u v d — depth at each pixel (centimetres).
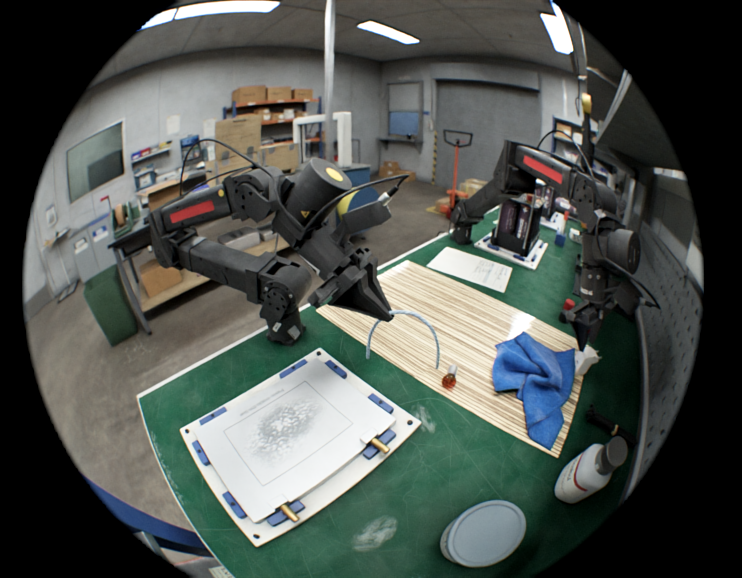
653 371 26.1
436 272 67.5
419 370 41.6
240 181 31.4
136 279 185.7
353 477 26.1
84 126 137.7
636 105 11.7
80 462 45.6
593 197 26.5
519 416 32.1
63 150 120.8
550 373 32.9
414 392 38.1
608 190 25.8
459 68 347.2
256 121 157.4
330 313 53.8
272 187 30.7
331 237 33.9
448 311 54.2
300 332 47.4
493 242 77.9
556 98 273.1
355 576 14.3
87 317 160.6
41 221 127.1
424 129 496.7
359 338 48.0
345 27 255.3
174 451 25.5
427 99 454.7
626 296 23.8
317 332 49.3
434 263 71.3
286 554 16.4
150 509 52.2
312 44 327.0
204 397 35.1
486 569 12.5
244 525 18.4
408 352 45.0
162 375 126.8
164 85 217.7
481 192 63.1
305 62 364.7
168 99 238.0
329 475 25.2
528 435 28.6
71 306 171.4
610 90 49.7
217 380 38.3
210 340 157.5
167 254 40.2
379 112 545.8
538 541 13.6
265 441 28.4
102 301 122.6
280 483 23.6
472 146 438.5
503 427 31.0
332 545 18.3
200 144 303.3
